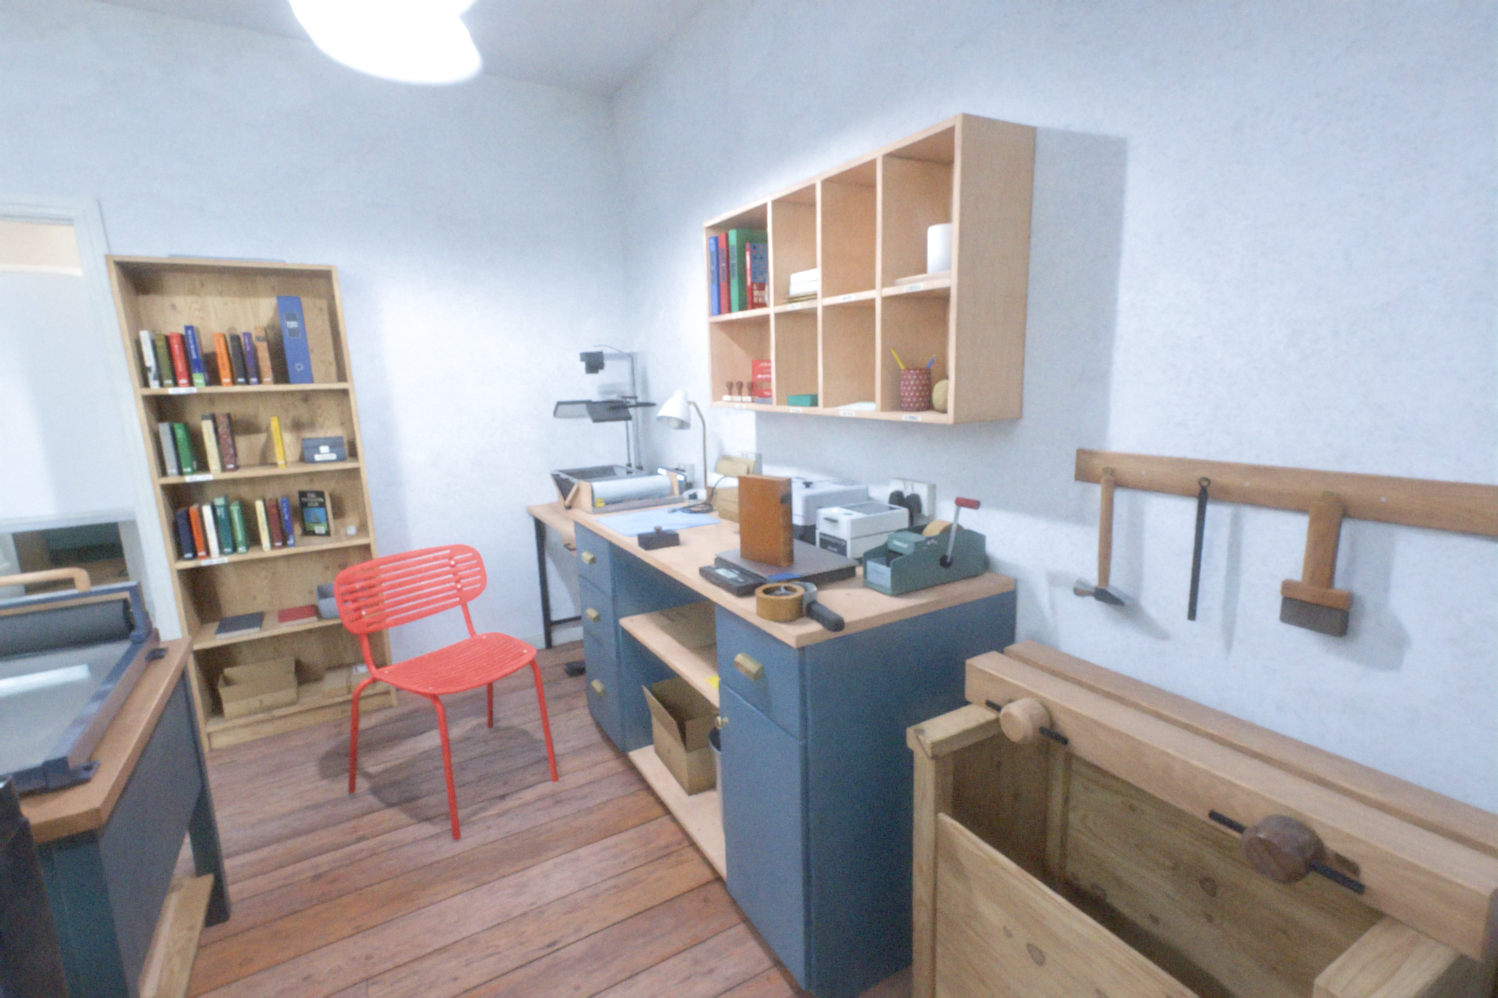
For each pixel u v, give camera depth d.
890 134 1.891
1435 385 1.033
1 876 0.666
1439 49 0.994
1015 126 1.488
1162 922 1.434
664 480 2.780
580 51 2.989
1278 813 0.992
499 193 3.289
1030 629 1.691
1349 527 1.137
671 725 2.258
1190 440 1.325
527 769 2.580
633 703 2.502
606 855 2.113
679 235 3.037
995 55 1.587
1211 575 1.323
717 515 2.511
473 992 1.673
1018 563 1.697
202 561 2.691
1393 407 1.075
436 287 3.215
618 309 3.650
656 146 3.123
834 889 1.539
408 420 3.237
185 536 2.671
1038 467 1.615
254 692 2.853
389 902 1.965
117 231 2.668
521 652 2.441
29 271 4.080
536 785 2.479
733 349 2.499
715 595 1.671
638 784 2.462
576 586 3.758
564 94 3.370
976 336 1.523
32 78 2.512
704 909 1.892
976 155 1.446
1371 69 1.054
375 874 2.076
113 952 1.173
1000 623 1.690
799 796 1.471
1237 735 1.151
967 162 1.437
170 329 2.759
